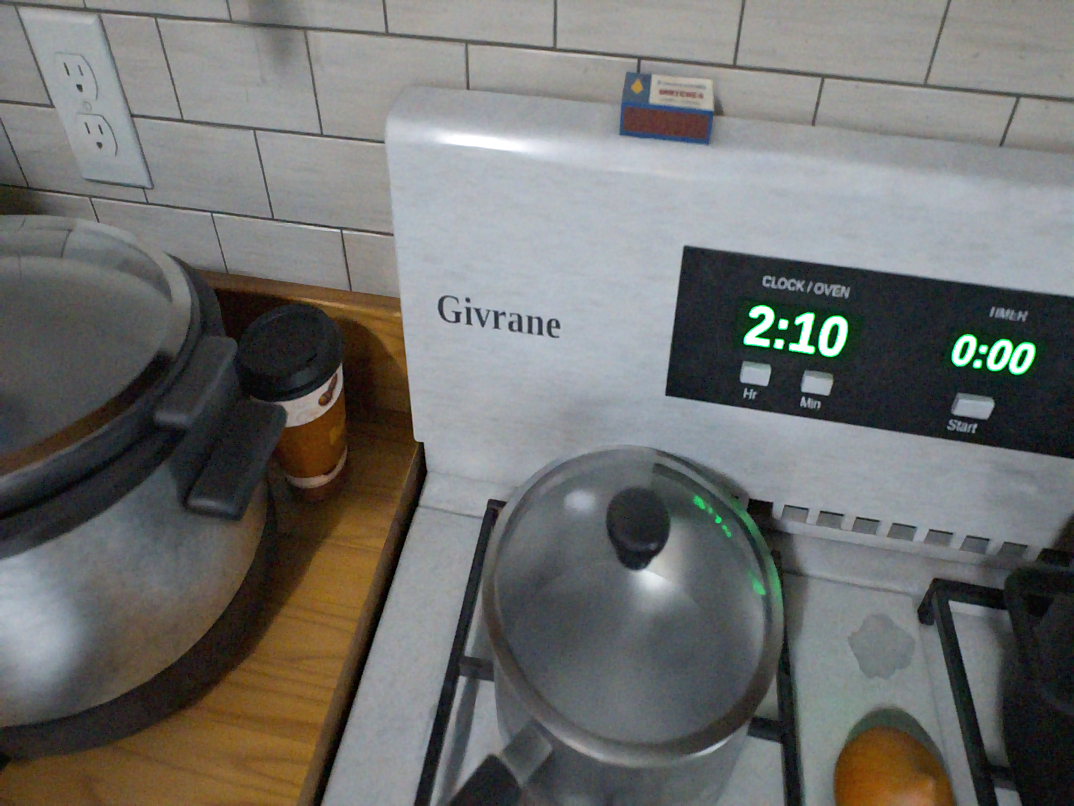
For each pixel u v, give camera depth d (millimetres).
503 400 554
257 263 627
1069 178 413
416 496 637
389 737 488
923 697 507
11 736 416
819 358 481
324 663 496
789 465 533
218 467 417
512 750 368
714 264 462
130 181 598
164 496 393
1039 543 525
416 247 499
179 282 438
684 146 437
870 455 514
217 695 480
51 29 535
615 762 348
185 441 399
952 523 531
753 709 364
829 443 516
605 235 468
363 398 655
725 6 443
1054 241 414
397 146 464
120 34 533
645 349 506
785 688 484
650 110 431
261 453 427
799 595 561
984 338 449
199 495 404
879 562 581
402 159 468
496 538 430
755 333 479
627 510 383
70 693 407
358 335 614
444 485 631
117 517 372
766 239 448
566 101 474
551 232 474
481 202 473
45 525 346
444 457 627
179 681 447
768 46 451
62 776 445
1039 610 528
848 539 588
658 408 529
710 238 455
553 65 484
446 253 497
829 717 498
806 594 561
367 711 500
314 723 468
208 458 423
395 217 491
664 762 347
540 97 478
